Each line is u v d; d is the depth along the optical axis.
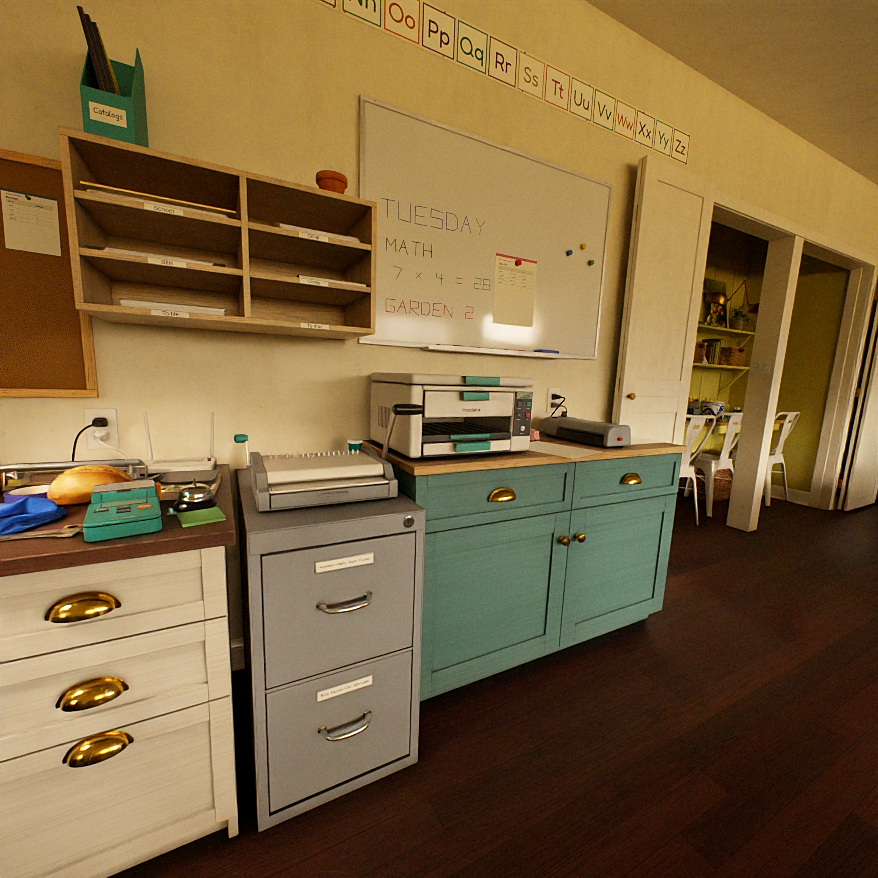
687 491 3.845
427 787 1.065
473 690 1.400
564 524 1.442
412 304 1.558
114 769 0.791
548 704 1.352
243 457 1.378
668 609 1.948
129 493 0.840
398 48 1.404
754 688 1.458
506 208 1.681
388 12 1.371
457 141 1.541
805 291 3.735
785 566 2.467
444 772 1.107
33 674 0.704
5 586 0.669
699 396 4.080
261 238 1.104
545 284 1.832
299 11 1.256
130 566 0.745
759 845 0.959
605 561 1.590
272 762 0.936
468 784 1.077
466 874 0.882
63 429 1.152
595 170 1.876
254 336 1.337
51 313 1.095
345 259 1.280
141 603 0.769
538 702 1.358
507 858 0.914
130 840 0.821
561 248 1.842
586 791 1.070
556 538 1.434
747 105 2.300
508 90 1.616
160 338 1.222
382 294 1.499
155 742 0.817
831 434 3.602
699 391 4.077
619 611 1.668
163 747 0.826
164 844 0.848
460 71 1.516
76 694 0.724
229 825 0.927
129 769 0.803
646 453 1.575
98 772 0.779
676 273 2.101
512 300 1.764
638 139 1.965
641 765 1.148
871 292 3.363
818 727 1.300
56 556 0.673
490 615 1.358
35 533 0.726
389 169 1.442
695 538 2.863
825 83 2.126
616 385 2.075
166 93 1.142
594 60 1.781
